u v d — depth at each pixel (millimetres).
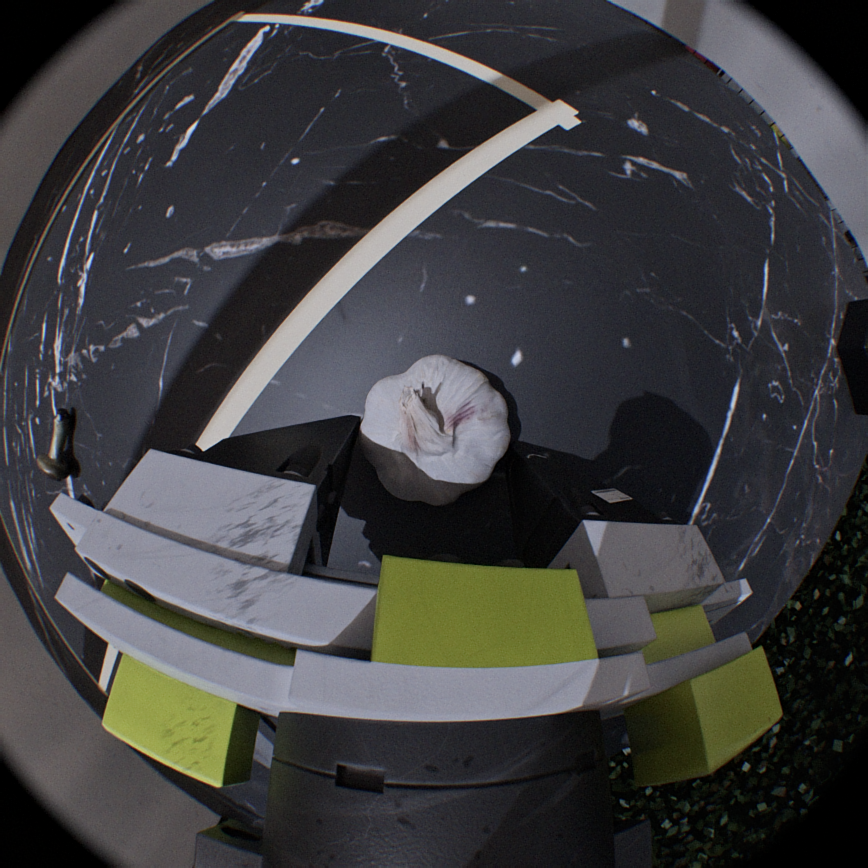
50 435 165
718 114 97
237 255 137
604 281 127
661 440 133
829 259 100
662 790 541
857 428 113
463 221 129
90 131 129
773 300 116
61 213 143
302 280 137
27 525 190
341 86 121
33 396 165
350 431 106
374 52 115
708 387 127
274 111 125
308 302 137
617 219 122
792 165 91
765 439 126
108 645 190
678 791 485
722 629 140
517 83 114
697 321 124
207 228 136
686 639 53
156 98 123
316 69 119
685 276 122
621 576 58
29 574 208
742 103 88
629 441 134
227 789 215
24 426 172
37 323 157
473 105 119
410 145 125
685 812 343
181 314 143
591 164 119
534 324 132
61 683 226
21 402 169
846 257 94
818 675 371
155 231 139
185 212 136
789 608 695
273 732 145
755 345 121
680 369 128
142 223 139
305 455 84
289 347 140
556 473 103
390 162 127
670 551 65
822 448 121
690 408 130
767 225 109
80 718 210
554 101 114
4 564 233
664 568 60
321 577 65
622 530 68
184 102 124
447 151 124
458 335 135
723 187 110
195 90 122
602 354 131
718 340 124
